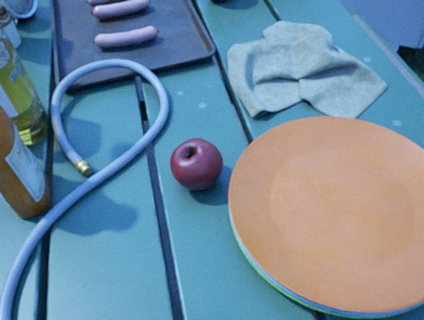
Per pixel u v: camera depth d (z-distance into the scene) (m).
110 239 0.469
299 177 0.481
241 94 0.596
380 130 0.506
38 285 0.440
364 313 0.369
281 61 0.634
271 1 0.798
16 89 0.503
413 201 0.450
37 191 0.472
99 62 0.637
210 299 0.417
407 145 0.488
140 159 0.547
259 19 0.757
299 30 0.696
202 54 0.693
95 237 0.472
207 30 0.758
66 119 0.607
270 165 0.490
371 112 0.581
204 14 0.779
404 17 1.574
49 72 0.686
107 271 0.443
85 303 0.421
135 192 0.511
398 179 0.471
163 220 1.319
